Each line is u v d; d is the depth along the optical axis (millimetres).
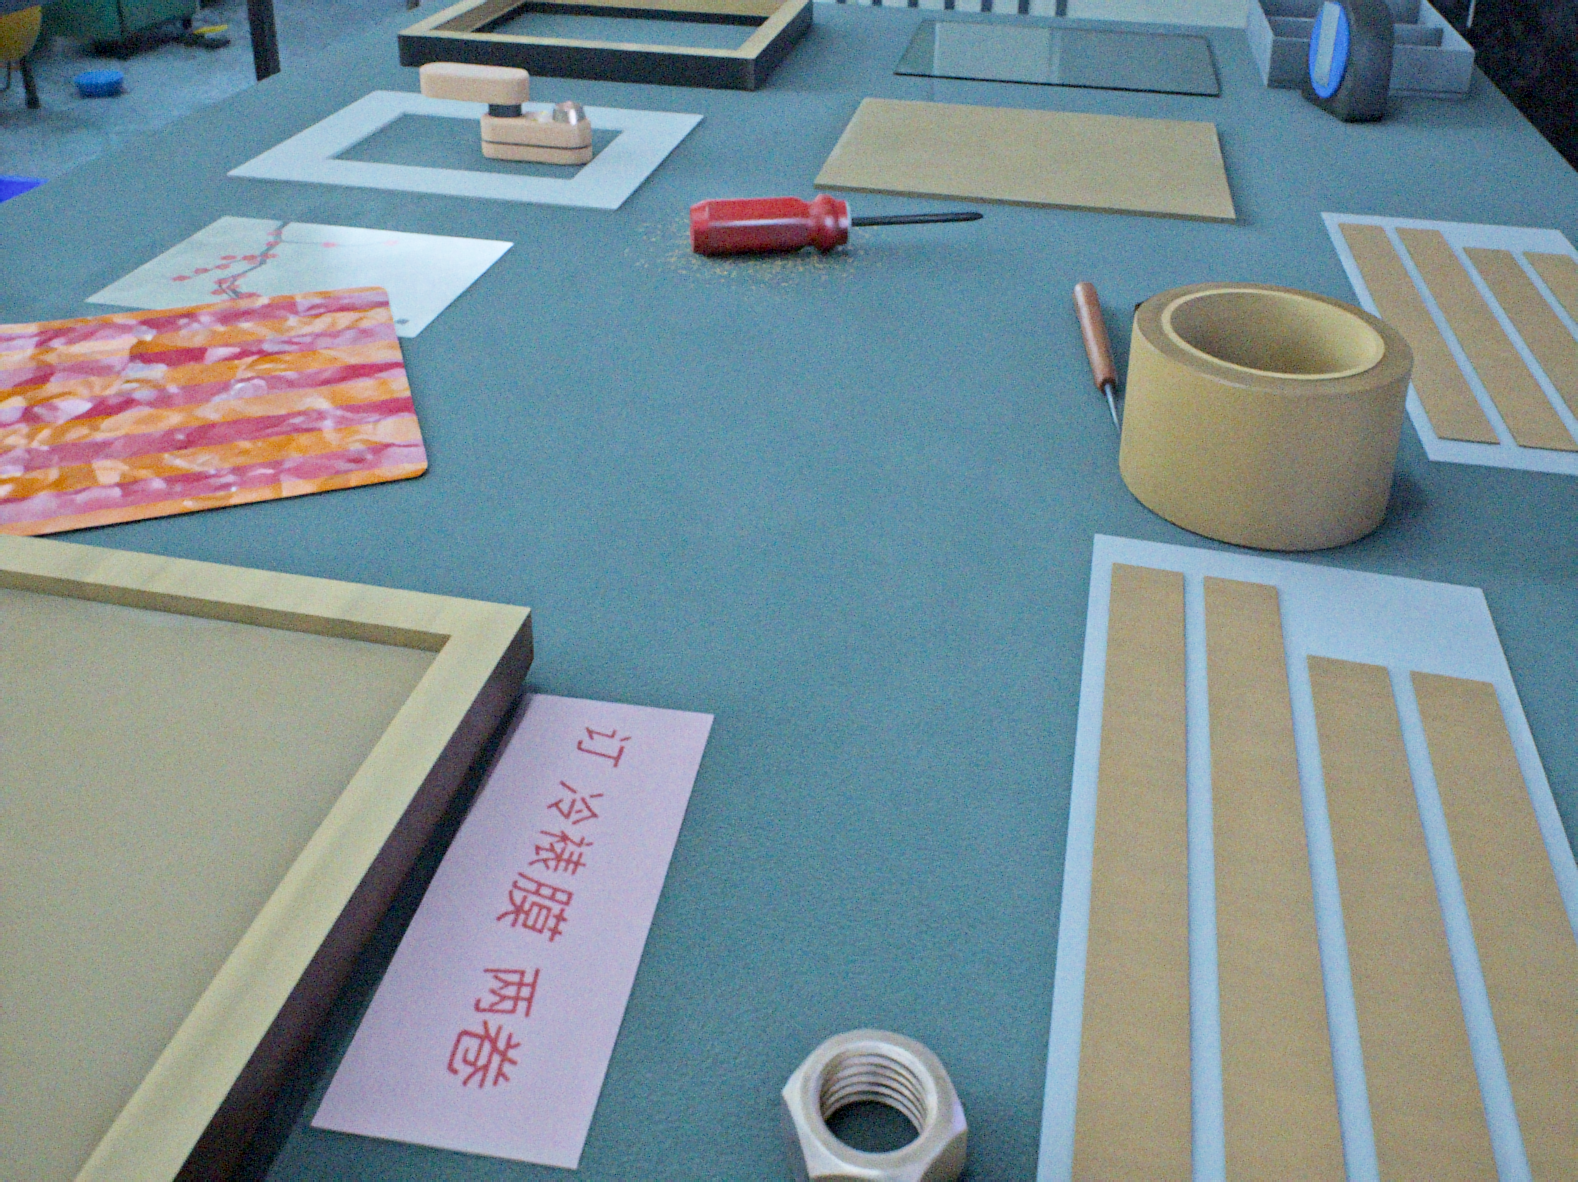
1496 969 344
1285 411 490
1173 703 432
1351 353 545
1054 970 344
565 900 360
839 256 765
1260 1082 315
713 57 1059
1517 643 464
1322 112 1038
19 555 451
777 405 607
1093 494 545
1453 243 796
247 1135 291
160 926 327
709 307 700
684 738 416
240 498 529
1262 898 363
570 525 520
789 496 540
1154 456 526
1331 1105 310
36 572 443
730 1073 317
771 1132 304
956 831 385
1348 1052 324
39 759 376
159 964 317
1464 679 444
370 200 833
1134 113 1027
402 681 407
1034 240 791
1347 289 734
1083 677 444
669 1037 325
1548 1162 299
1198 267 759
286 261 744
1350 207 850
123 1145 272
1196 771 407
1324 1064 319
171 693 401
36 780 369
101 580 439
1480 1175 296
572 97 1041
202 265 737
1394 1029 328
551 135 890
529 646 431
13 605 437
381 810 352
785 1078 316
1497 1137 305
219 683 405
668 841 379
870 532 519
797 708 430
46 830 353
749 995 336
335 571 491
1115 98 1063
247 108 1001
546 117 898
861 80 1098
